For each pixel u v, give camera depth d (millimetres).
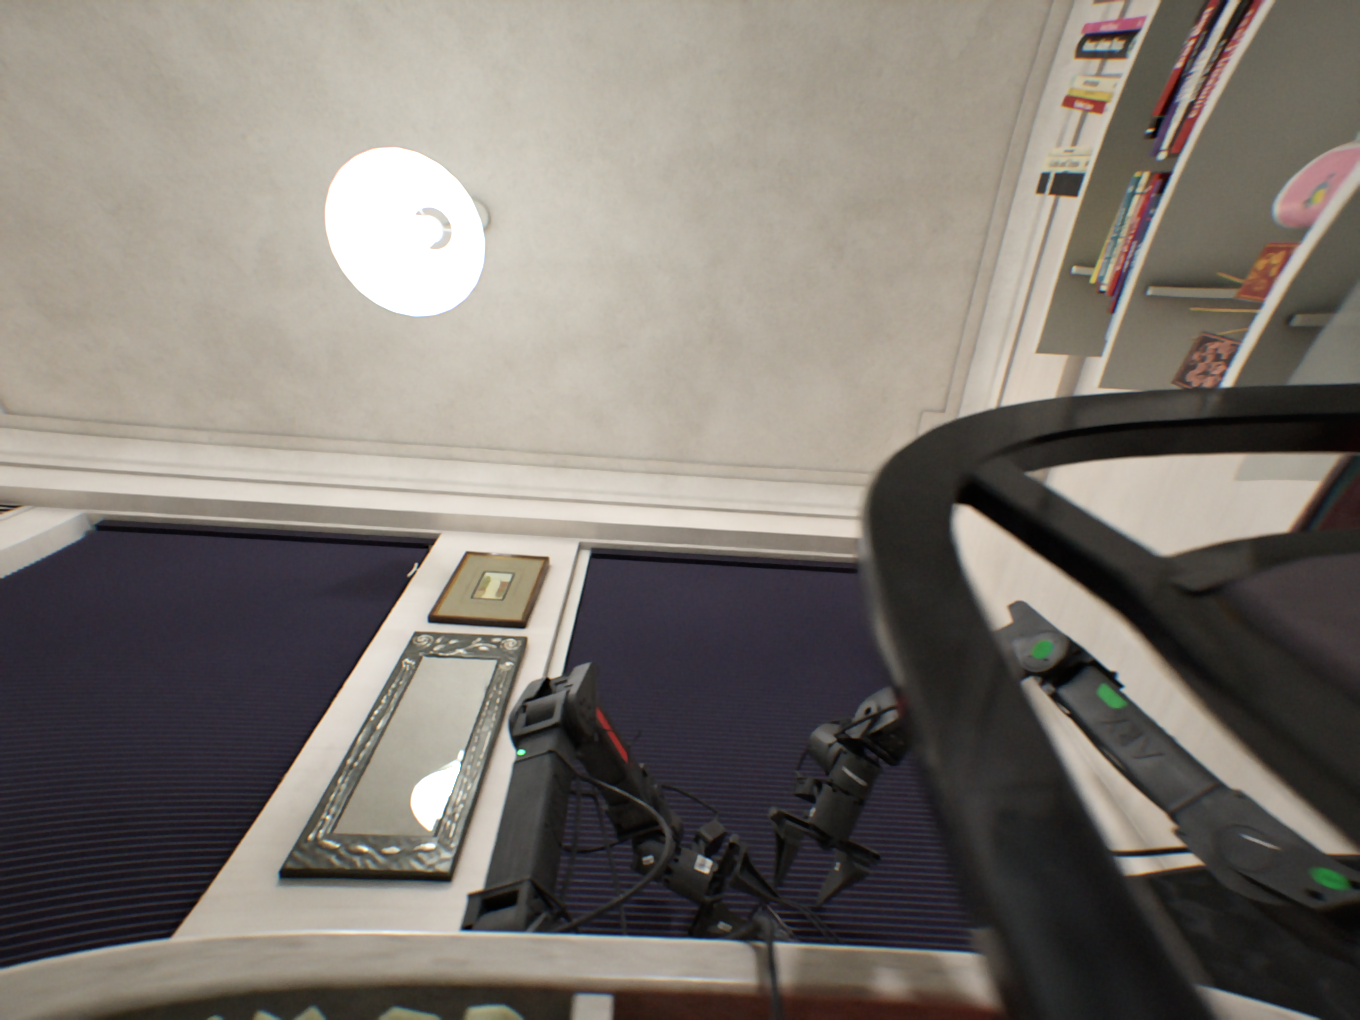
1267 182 1168
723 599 1965
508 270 2028
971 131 1881
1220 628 261
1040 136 1865
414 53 1807
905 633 261
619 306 2072
